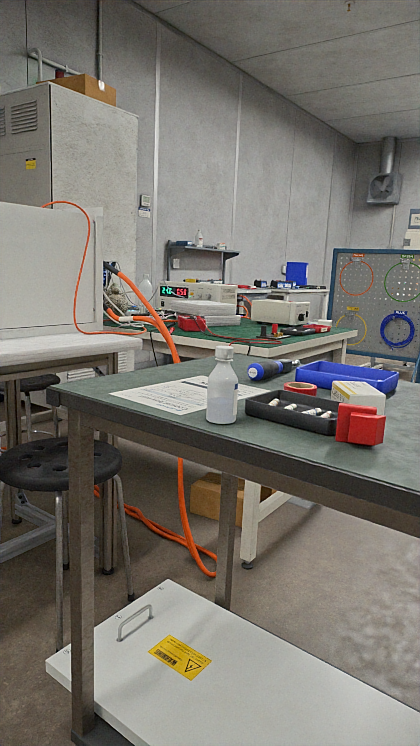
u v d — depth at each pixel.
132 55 4.111
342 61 4.982
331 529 1.981
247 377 0.918
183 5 4.052
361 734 0.904
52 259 1.437
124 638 1.109
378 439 0.565
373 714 0.946
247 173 5.713
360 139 7.813
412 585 1.644
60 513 1.235
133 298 3.484
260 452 0.564
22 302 1.383
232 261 5.742
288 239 6.737
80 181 2.976
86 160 2.987
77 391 0.762
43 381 2.204
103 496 1.577
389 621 1.468
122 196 3.257
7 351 1.178
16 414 1.836
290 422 0.633
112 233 3.238
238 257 5.834
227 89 5.181
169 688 0.983
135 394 0.759
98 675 1.007
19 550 1.630
